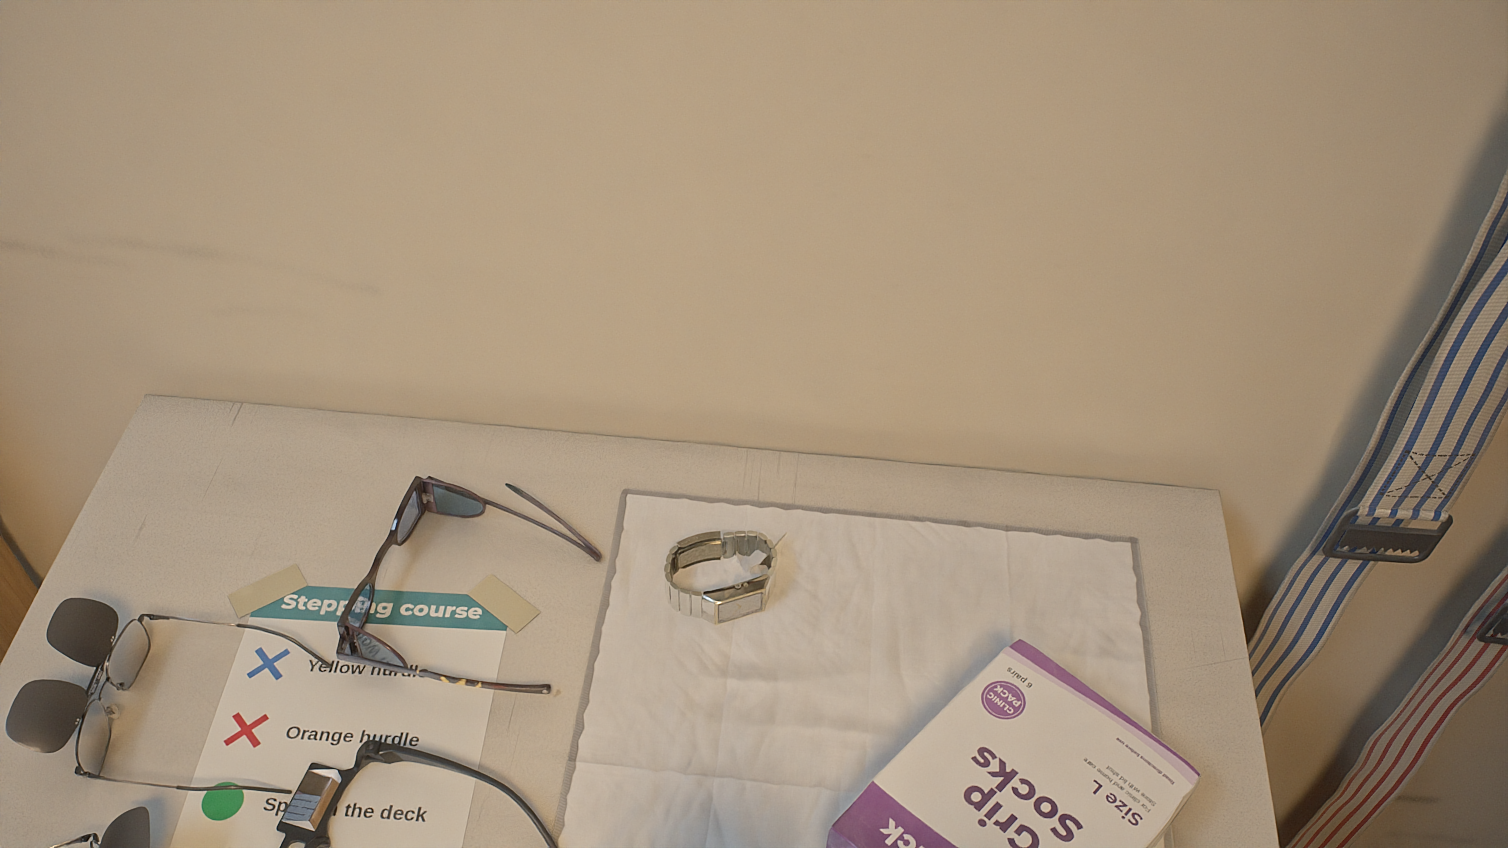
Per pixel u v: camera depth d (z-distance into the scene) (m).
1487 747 1.029
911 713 0.691
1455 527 0.826
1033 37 0.598
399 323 0.797
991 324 0.739
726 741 0.680
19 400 0.903
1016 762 0.612
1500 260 0.570
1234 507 0.837
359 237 0.745
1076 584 0.747
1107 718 0.628
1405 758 0.961
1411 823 1.142
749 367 0.790
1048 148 0.644
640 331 0.777
